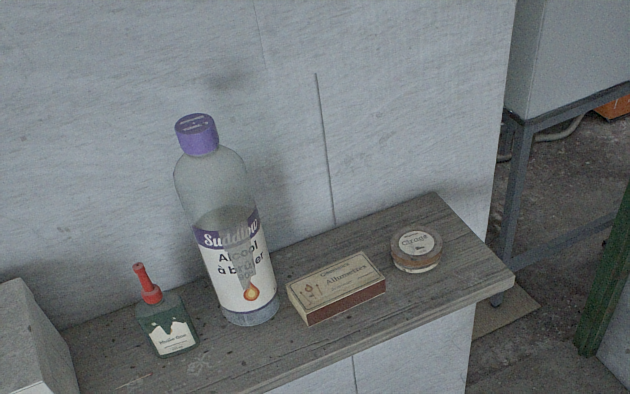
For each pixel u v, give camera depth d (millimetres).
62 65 579
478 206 995
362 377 1212
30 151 621
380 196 882
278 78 684
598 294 2123
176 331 726
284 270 836
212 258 683
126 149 664
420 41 730
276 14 633
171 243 778
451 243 847
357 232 874
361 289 770
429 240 814
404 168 864
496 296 2466
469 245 843
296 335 765
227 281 709
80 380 744
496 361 2375
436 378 1353
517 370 2346
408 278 812
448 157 887
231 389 721
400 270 822
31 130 607
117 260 761
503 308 2524
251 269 704
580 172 3040
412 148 844
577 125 3230
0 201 644
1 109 582
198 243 675
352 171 827
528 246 2748
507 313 2503
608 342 2256
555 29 1620
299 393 1151
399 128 810
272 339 763
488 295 807
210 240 658
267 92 690
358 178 840
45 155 631
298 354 746
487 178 956
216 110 678
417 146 846
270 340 762
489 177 957
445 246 844
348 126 772
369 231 873
